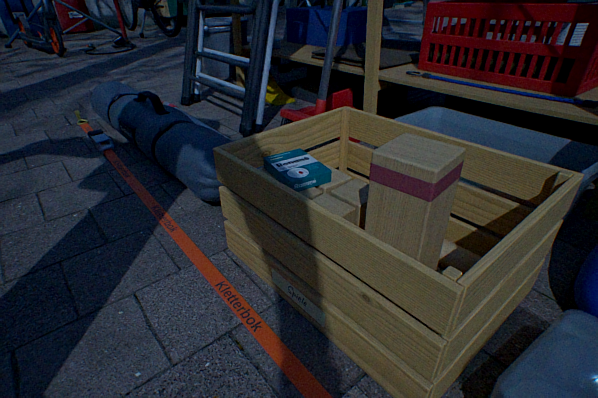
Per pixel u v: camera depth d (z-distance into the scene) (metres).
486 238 0.565
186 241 0.675
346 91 1.155
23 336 0.507
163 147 0.818
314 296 0.469
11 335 0.509
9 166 0.991
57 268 0.626
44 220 0.757
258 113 1.115
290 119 1.014
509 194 0.513
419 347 0.345
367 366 0.430
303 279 0.475
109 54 2.550
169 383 0.439
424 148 0.364
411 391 0.380
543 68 0.797
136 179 0.895
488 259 0.317
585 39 0.725
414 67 1.072
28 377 0.454
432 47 1.007
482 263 0.313
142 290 0.574
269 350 0.471
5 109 1.455
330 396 0.417
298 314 0.524
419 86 0.917
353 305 0.406
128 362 0.466
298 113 1.013
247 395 0.424
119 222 0.741
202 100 1.481
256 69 1.028
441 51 0.986
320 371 0.447
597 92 0.794
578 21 0.725
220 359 0.465
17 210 0.794
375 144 0.671
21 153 1.066
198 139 0.765
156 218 0.749
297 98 1.454
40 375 0.455
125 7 4.043
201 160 0.714
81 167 0.971
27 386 0.444
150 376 0.448
